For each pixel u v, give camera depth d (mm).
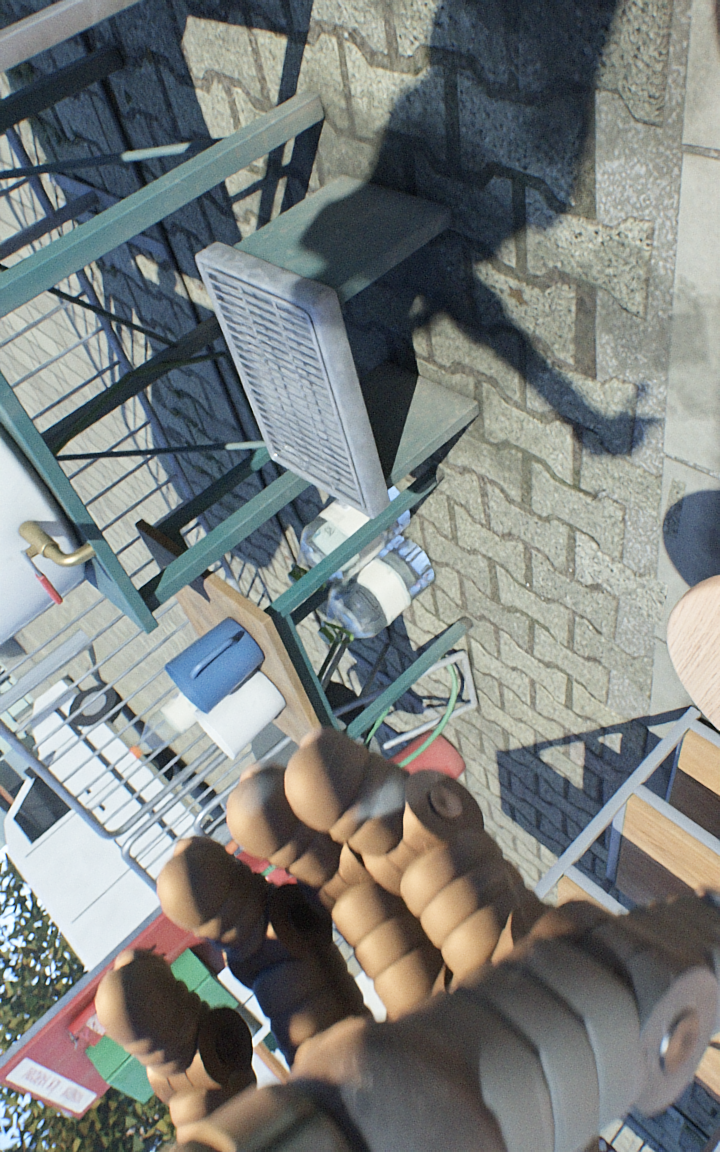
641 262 1250
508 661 2435
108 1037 2899
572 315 1416
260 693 2068
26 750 3095
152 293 2584
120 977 145
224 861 154
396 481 1683
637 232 1222
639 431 1483
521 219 1363
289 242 1482
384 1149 77
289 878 2975
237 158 1456
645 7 1021
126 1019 142
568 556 1879
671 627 942
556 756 2621
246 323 1507
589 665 2116
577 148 1209
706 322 1240
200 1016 150
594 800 2639
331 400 1463
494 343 1599
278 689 2092
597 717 2265
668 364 1343
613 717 2201
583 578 1889
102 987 146
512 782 3051
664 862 1868
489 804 3410
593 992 96
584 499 1705
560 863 1744
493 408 1729
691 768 1938
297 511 2868
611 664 2040
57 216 2350
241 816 147
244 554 3635
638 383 1413
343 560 1926
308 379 1474
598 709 2233
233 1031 152
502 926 127
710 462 1408
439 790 140
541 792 2909
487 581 2219
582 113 1171
